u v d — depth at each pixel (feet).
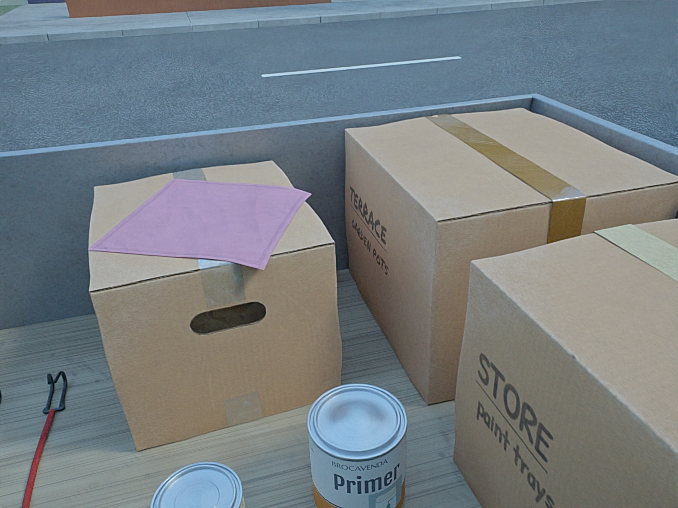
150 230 2.451
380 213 2.805
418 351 2.607
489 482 2.049
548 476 1.655
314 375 2.606
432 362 2.523
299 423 2.590
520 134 3.022
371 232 3.000
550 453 1.620
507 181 2.466
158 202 2.707
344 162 3.409
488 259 1.911
